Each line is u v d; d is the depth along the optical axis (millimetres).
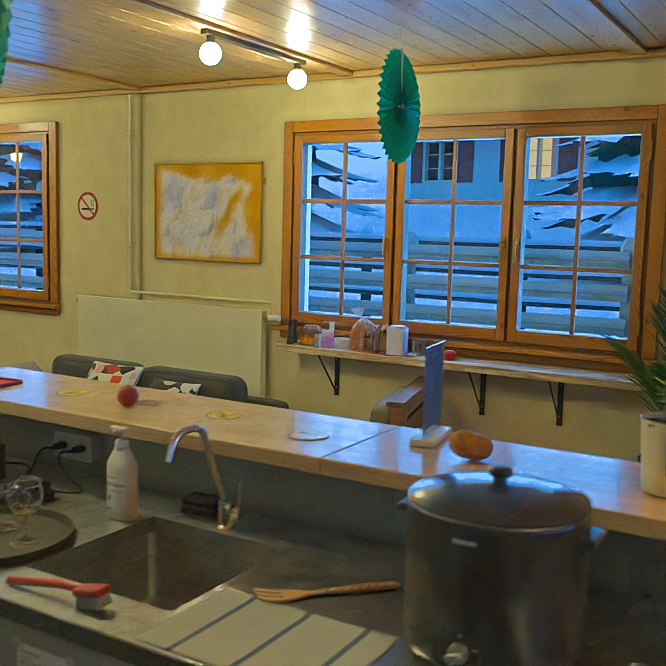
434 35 4033
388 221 5008
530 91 4565
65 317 6401
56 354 6484
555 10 3526
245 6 3597
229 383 5111
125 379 5316
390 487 1880
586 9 3409
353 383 5262
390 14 3663
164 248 5896
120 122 5964
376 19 3757
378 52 4455
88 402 2497
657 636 1618
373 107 5032
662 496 1722
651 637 1613
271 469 2221
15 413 2471
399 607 1712
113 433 2283
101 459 2517
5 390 2640
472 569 1403
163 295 5959
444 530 1425
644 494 1751
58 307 6367
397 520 2049
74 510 2235
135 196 5955
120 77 5436
